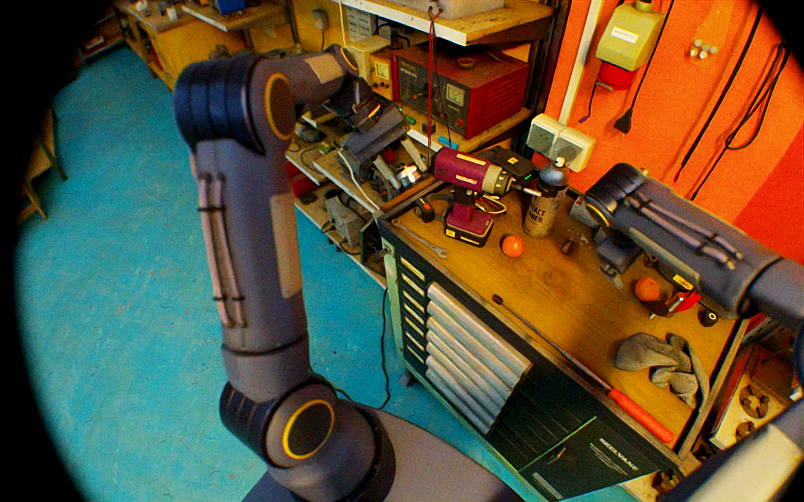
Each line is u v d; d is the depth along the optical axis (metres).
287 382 0.377
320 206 2.053
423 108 1.104
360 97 0.589
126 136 2.851
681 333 0.726
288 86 0.333
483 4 0.849
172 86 2.774
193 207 2.294
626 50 0.635
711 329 0.732
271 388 0.370
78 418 1.429
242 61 0.289
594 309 0.760
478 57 1.035
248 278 0.336
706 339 0.717
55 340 1.661
